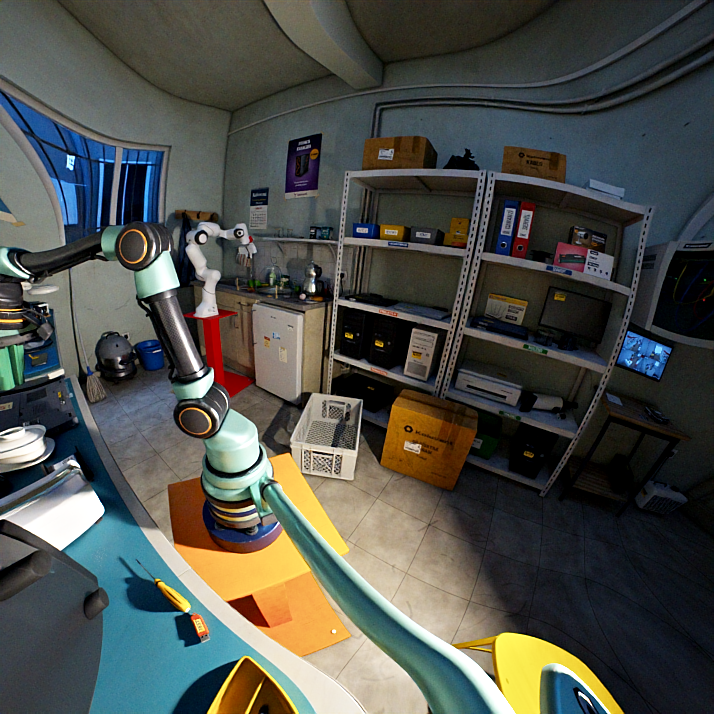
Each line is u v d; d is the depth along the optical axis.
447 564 1.117
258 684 0.191
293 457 1.565
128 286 2.314
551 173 1.065
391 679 0.596
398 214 1.937
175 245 2.620
